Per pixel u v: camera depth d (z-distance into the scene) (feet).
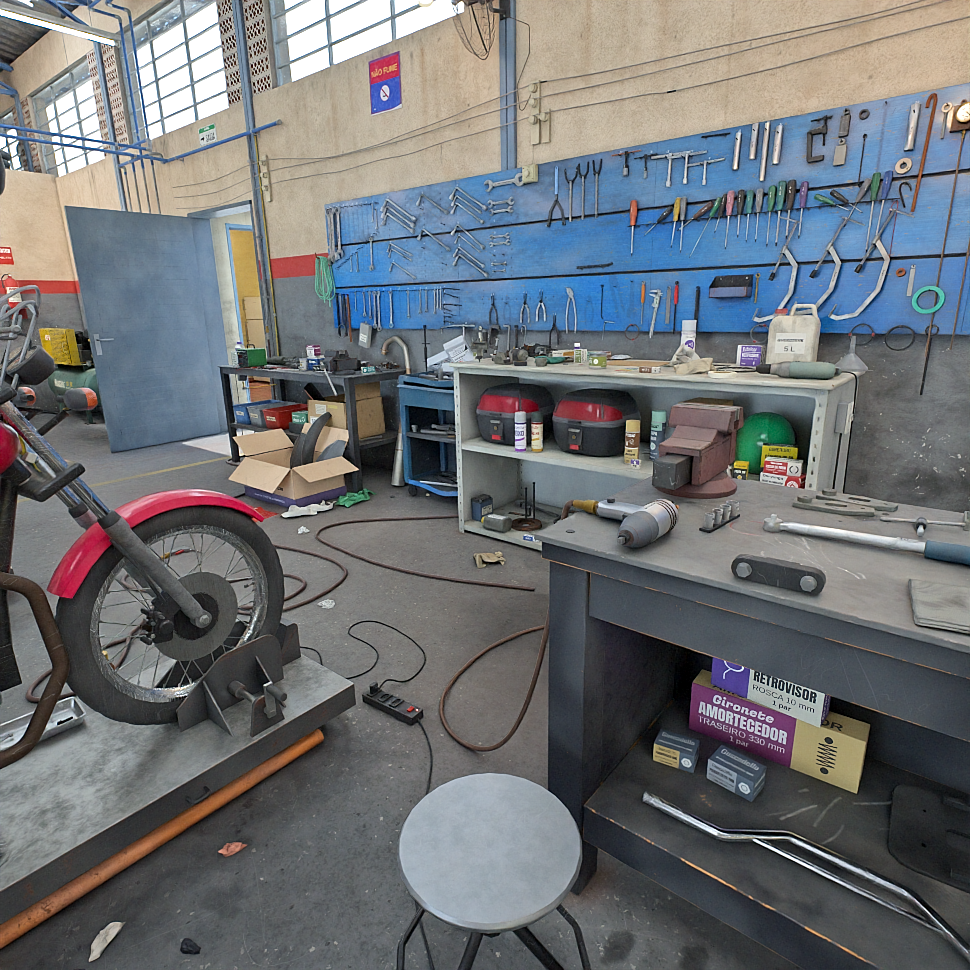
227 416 17.093
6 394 4.152
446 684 7.021
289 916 4.386
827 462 7.892
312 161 15.484
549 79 11.057
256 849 4.936
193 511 5.488
